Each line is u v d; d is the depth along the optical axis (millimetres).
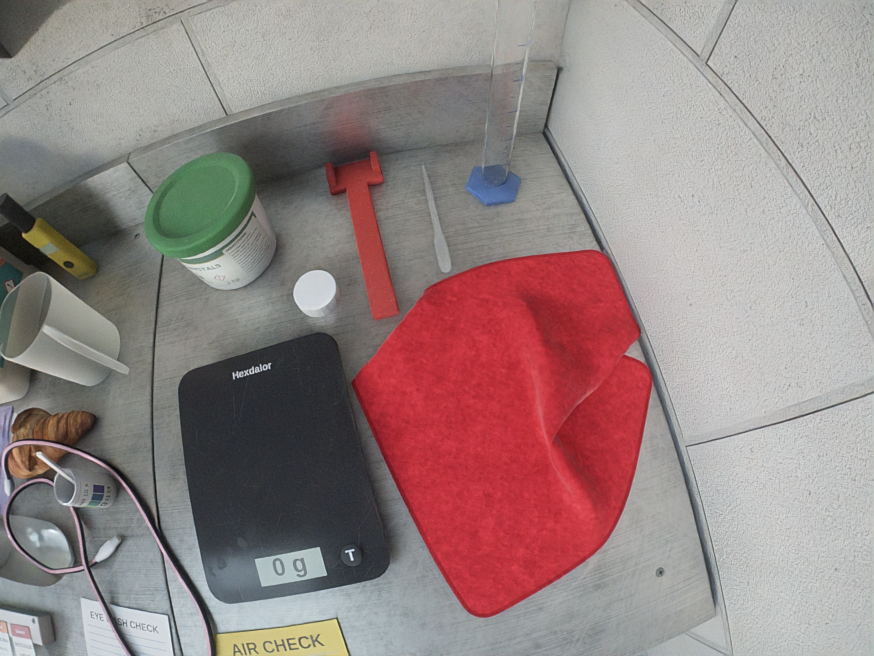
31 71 212
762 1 135
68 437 305
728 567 268
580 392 332
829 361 166
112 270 406
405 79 372
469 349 364
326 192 439
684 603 277
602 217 404
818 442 177
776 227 188
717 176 226
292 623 276
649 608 278
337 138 418
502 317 374
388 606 285
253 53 308
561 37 363
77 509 299
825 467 171
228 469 308
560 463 302
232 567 277
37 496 299
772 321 207
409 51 354
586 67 341
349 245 410
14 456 273
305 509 298
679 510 310
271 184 446
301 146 414
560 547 300
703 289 272
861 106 109
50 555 274
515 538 304
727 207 226
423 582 293
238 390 334
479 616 280
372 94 375
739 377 247
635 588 286
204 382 337
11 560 257
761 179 189
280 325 377
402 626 279
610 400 347
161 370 359
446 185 440
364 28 318
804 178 158
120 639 246
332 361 345
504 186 426
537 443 334
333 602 285
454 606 286
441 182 442
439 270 399
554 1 320
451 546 302
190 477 304
